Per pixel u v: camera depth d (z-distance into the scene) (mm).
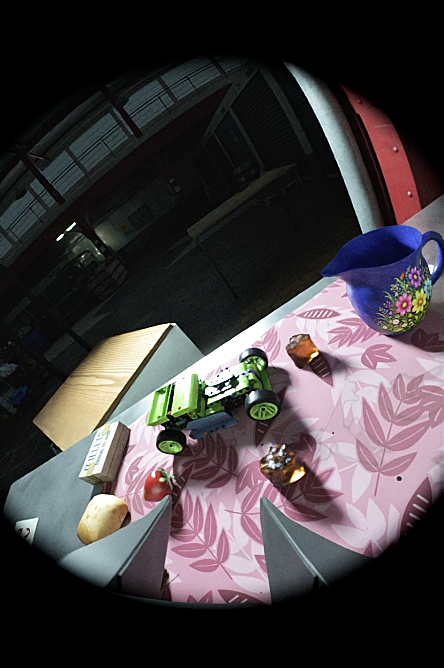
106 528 314
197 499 305
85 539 310
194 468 345
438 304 296
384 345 307
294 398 334
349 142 725
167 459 388
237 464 312
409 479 192
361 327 351
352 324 365
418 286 241
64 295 13735
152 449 425
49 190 10134
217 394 356
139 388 902
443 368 239
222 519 268
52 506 464
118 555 64
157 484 312
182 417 357
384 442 230
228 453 332
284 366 387
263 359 385
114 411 822
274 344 437
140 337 1130
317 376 338
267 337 463
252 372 347
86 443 573
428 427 212
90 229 11420
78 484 472
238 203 2198
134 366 930
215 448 350
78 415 911
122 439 474
